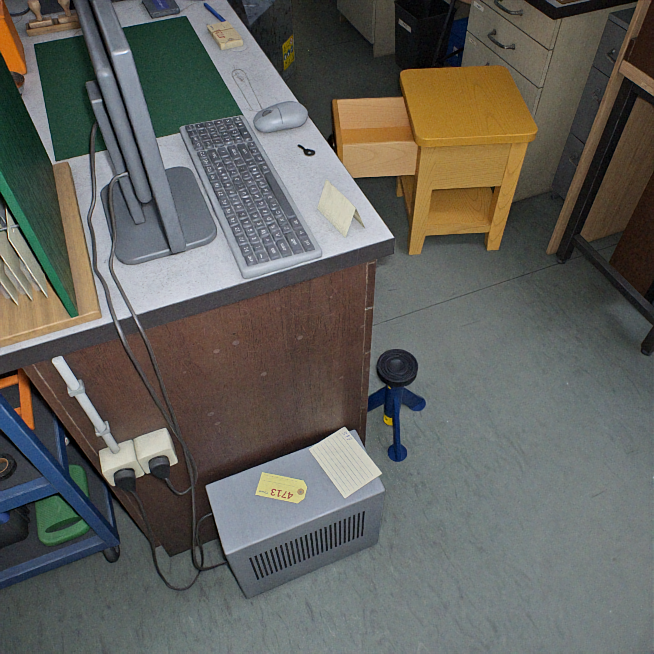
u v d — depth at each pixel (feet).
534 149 7.570
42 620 4.902
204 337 3.258
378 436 5.928
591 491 5.524
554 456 5.756
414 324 6.837
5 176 2.216
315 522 4.259
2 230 2.545
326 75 10.477
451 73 7.007
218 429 3.995
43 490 3.911
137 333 3.036
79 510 4.252
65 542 4.783
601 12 6.394
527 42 6.782
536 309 6.948
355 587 5.023
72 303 2.749
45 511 4.857
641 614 4.850
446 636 4.773
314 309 3.451
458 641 4.749
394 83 10.262
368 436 5.930
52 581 5.098
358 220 3.266
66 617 4.914
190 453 3.827
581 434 5.901
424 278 7.298
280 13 9.474
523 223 7.907
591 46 6.687
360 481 4.373
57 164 3.593
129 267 3.104
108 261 3.135
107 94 2.322
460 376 6.368
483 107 6.526
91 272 3.018
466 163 6.534
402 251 7.607
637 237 6.660
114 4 5.172
